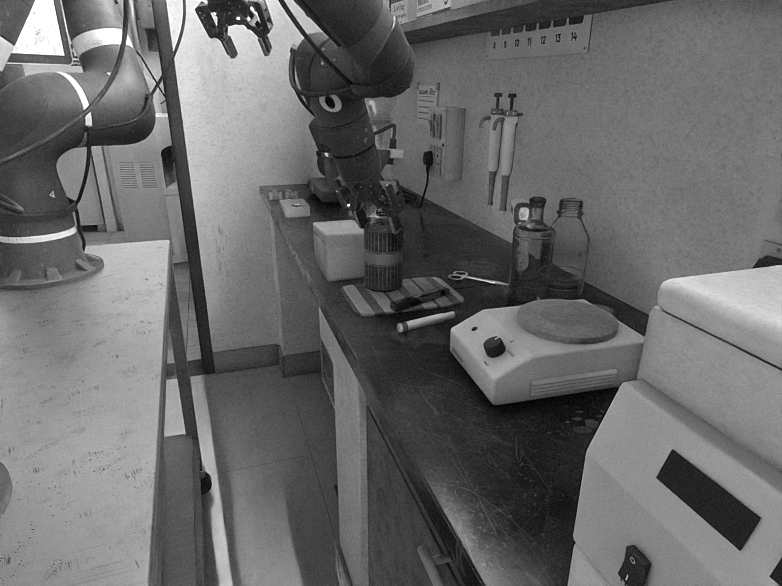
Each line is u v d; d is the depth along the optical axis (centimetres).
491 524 50.5
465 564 47.5
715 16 78.5
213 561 141.4
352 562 120.2
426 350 82.9
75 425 63.8
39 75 96.9
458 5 121.8
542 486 55.3
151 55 452.5
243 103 198.7
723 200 80.3
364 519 107.3
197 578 112.5
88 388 71.4
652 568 31.9
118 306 97.0
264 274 223.5
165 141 338.4
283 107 203.5
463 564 48.0
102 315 93.3
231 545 146.2
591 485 36.6
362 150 89.2
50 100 95.5
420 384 73.6
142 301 99.3
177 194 353.4
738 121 76.8
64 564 45.7
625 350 69.3
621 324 74.3
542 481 56.0
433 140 164.0
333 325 94.6
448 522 50.8
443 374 76.2
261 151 206.4
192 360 241.7
